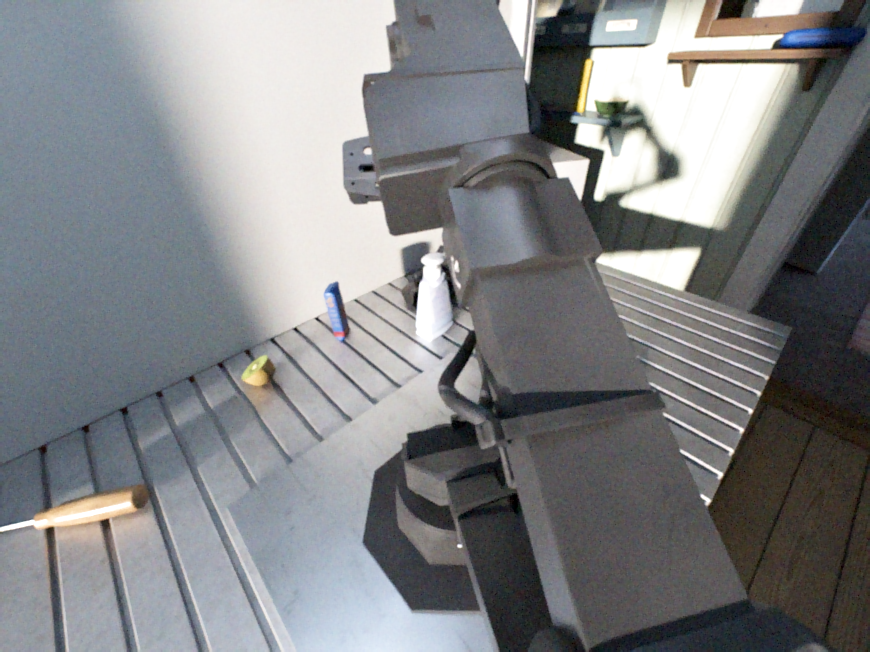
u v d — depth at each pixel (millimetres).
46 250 459
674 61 1237
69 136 433
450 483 295
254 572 404
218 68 498
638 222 1536
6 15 372
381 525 420
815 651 75
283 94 564
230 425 562
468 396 580
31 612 383
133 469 508
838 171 1103
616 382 103
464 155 127
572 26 1345
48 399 525
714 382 604
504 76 143
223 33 487
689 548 86
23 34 383
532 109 209
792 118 1091
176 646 357
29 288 464
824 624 912
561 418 94
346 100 633
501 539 237
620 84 1380
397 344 703
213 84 502
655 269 1564
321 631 353
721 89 1178
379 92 141
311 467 490
